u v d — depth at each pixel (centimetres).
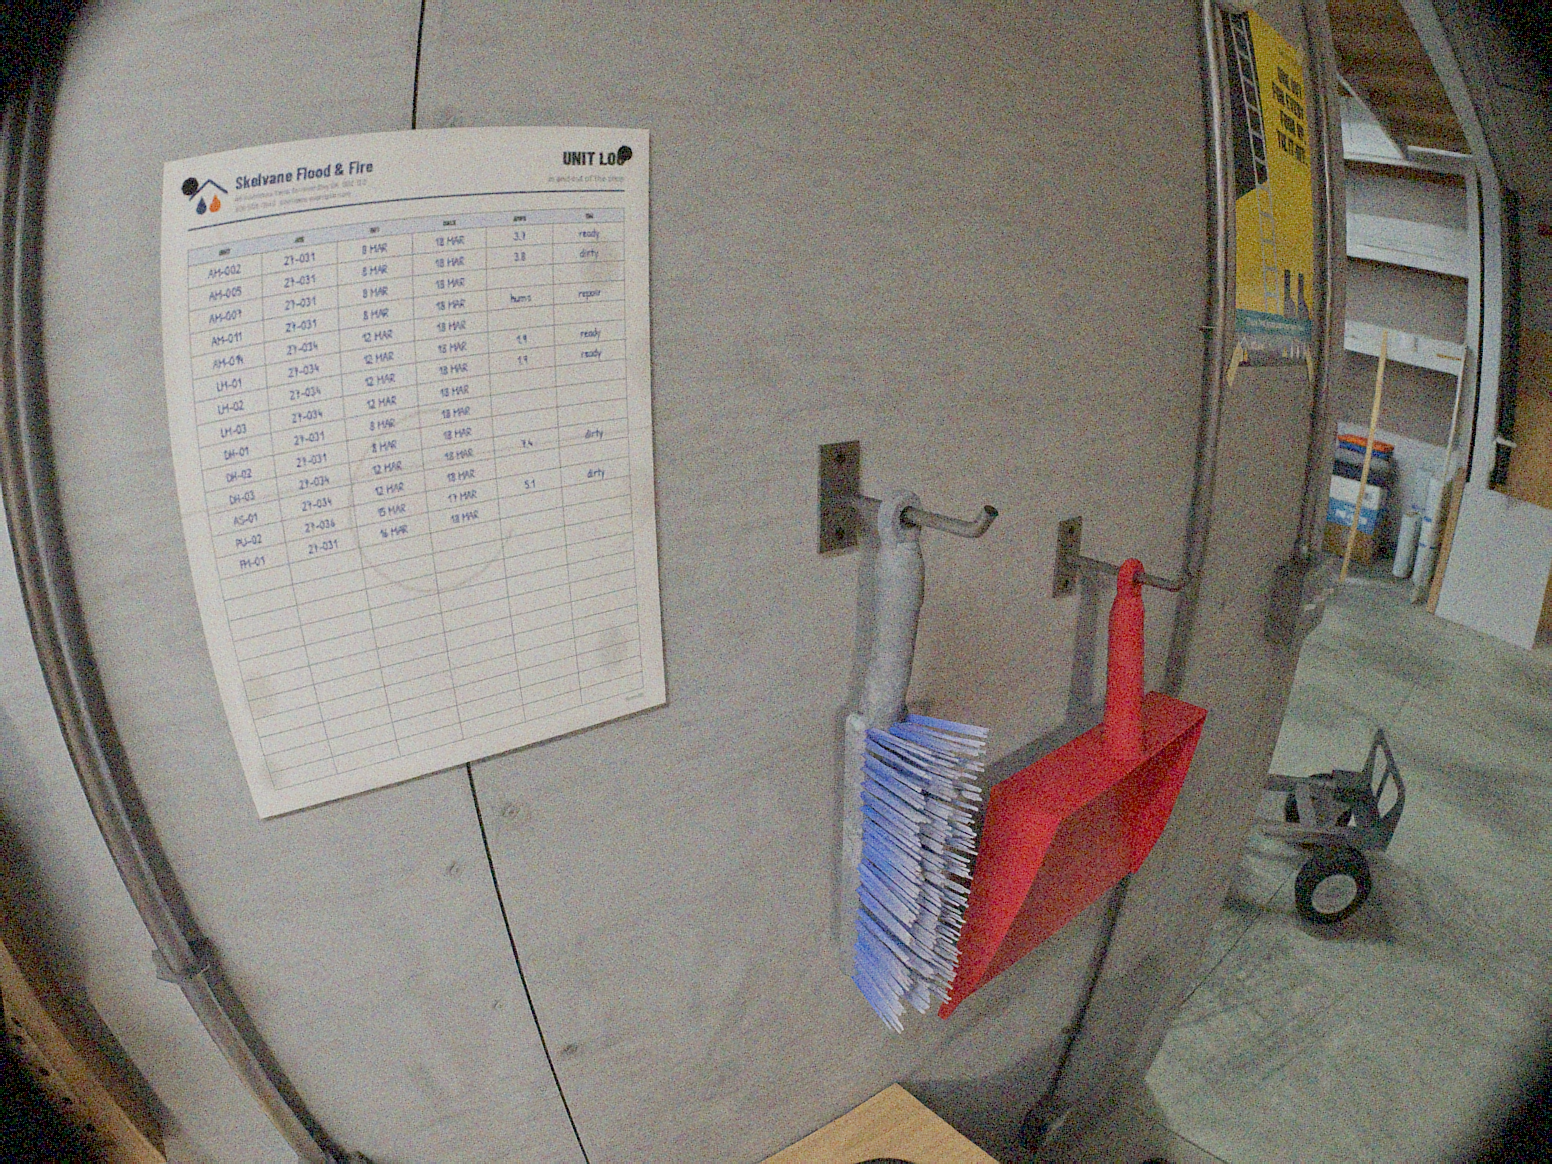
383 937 35.7
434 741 35.2
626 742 42.2
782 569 45.4
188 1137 28.9
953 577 54.4
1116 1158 132.8
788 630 46.8
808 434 44.0
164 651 26.5
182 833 28.1
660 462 39.1
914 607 42.9
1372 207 461.4
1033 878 54.3
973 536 38.4
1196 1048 159.1
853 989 61.7
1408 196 432.2
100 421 22.6
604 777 41.9
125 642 25.2
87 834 24.8
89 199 19.5
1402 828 225.9
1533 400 380.9
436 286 30.1
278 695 30.1
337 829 33.2
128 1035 26.5
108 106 18.5
